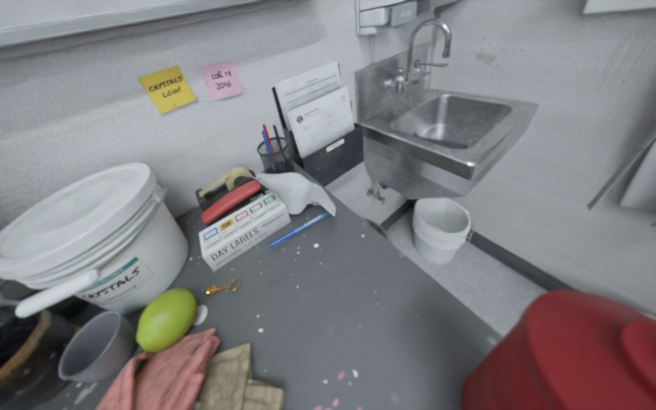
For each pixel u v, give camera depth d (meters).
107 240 0.263
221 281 0.349
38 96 0.328
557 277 0.854
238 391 0.220
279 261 0.358
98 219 0.264
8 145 0.328
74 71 0.340
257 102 0.534
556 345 0.103
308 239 0.383
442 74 0.893
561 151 0.689
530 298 0.894
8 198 0.349
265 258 0.368
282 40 0.513
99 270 0.243
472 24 0.741
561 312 0.111
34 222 0.286
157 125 0.430
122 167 0.372
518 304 0.886
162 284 0.347
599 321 0.101
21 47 0.272
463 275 1.011
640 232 0.621
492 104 0.719
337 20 0.580
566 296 0.119
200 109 0.465
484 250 1.077
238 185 0.488
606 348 0.093
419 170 0.629
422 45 0.814
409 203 1.355
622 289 0.707
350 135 0.648
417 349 0.238
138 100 0.399
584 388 0.091
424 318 0.260
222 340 0.281
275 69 0.530
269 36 0.493
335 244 0.364
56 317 0.274
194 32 0.410
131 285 0.308
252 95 0.520
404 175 0.705
